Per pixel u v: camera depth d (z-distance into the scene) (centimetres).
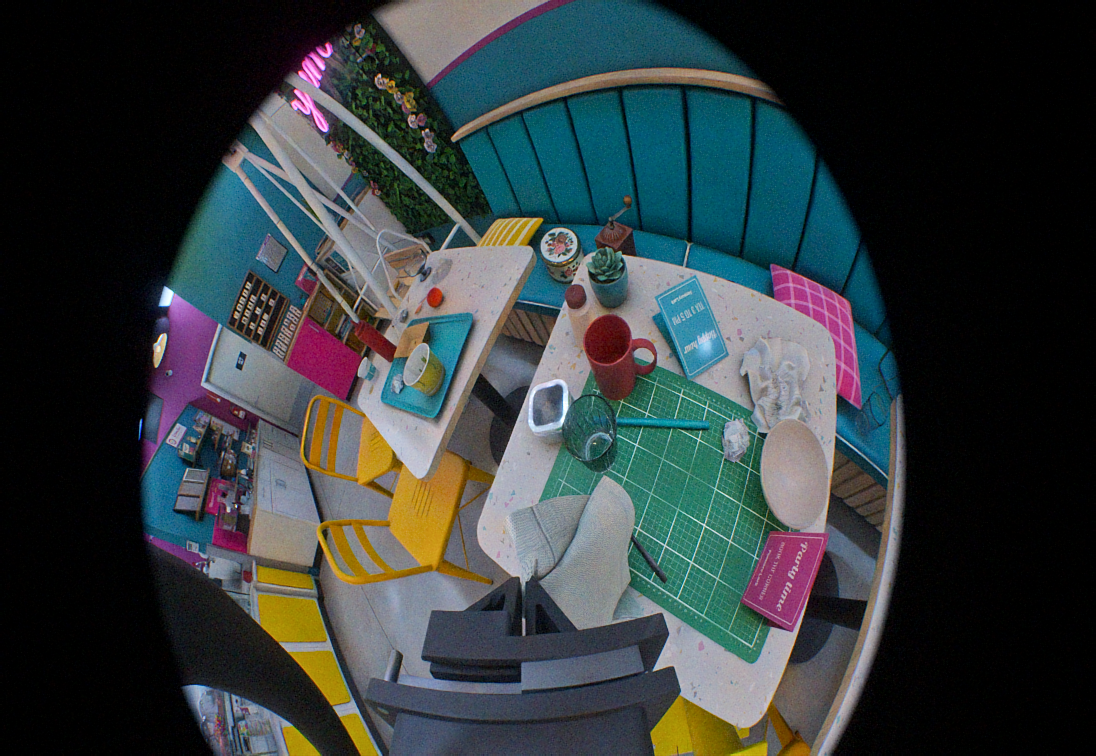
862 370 34.8
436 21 38.5
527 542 14.7
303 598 195.3
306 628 171.0
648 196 71.3
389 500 188.2
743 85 21.6
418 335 80.1
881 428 29.2
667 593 34.8
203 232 81.2
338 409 134.1
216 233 94.5
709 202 57.3
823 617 45.1
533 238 113.2
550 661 7.6
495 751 5.7
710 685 28.0
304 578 208.6
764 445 27.0
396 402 77.3
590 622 21.4
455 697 6.6
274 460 241.9
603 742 5.5
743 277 62.3
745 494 31.7
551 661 7.6
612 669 7.0
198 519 121.1
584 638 7.8
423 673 140.1
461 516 151.4
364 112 78.0
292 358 194.5
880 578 14.2
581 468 46.1
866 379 33.7
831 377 25.2
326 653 168.5
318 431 122.6
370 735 137.6
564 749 5.6
